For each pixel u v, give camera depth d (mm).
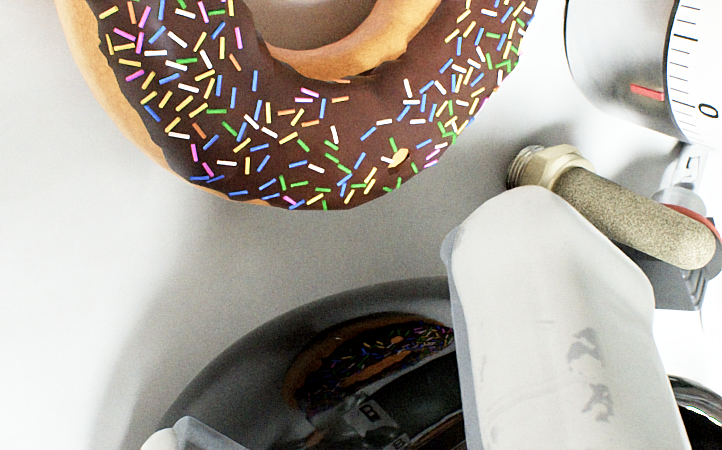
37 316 204
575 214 86
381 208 247
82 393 217
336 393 187
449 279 90
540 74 262
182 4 162
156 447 112
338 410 185
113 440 225
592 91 263
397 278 258
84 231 203
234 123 176
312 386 189
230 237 224
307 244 238
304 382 191
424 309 205
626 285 87
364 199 205
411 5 203
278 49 191
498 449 73
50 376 211
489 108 256
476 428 77
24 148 190
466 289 86
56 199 198
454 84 201
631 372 76
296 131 184
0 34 181
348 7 221
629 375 75
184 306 224
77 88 192
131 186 206
